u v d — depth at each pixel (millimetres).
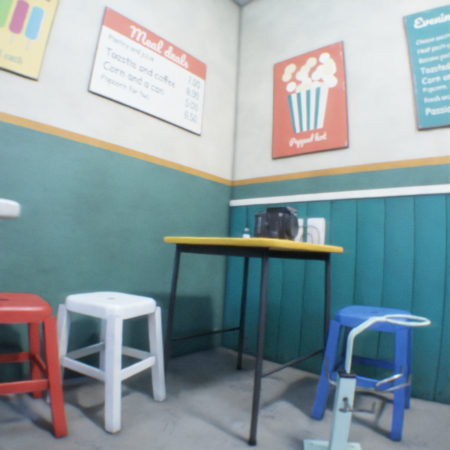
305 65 1930
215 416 1162
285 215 1164
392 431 961
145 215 1725
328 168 1775
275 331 1879
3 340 1165
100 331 1504
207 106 2104
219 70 2204
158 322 1288
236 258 2155
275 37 2138
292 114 1967
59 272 1366
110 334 1040
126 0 1617
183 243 1357
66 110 1393
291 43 2036
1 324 1164
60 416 906
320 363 1654
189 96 1965
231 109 2293
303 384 1515
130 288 1643
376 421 1102
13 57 1186
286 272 1880
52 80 1336
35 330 1126
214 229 2131
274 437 1016
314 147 1838
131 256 1654
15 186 1228
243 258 2115
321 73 1845
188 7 1980
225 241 1129
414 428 1018
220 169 2188
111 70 1552
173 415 1146
